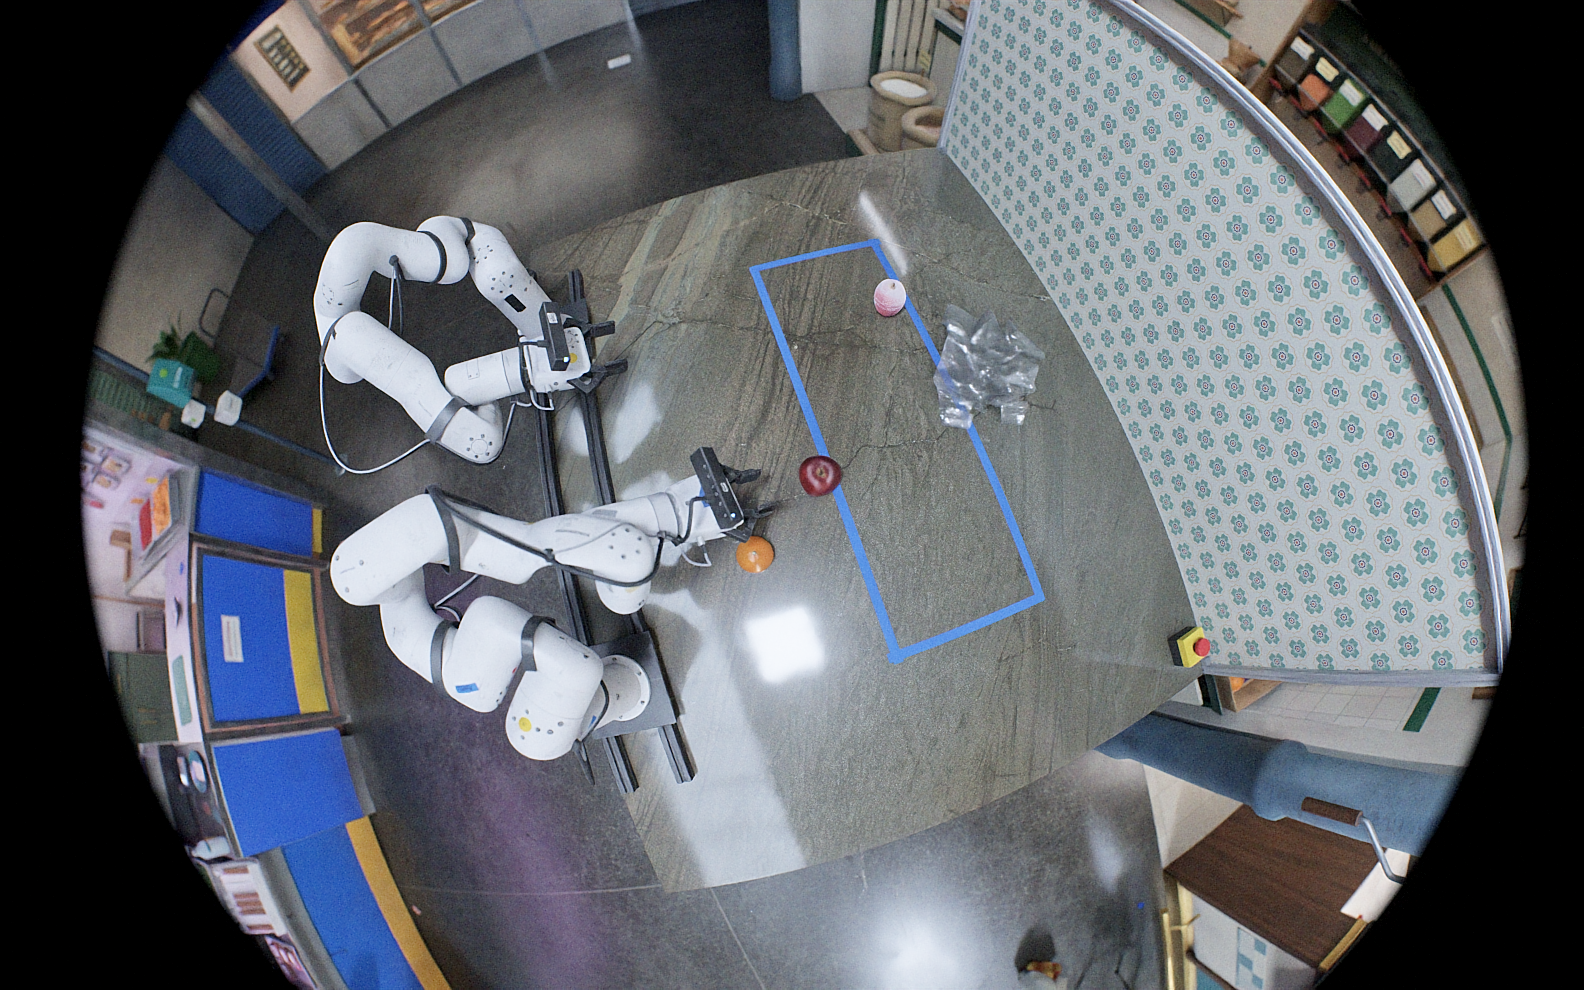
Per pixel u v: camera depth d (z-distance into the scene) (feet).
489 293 2.290
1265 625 1.951
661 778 2.441
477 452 1.990
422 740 4.895
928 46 7.491
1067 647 2.624
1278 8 2.813
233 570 3.554
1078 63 1.925
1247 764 2.255
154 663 3.449
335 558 1.216
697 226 3.584
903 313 3.298
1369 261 0.893
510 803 4.715
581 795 4.811
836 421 3.063
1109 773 4.750
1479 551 0.561
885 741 2.504
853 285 3.372
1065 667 2.588
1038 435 3.024
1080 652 2.610
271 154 7.216
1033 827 4.609
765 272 3.418
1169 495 2.710
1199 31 4.762
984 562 2.794
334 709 4.902
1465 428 0.597
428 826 4.479
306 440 6.325
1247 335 1.733
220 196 6.642
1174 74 1.385
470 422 1.909
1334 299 1.143
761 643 2.682
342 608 5.416
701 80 8.807
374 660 5.203
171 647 2.313
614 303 3.374
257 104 5.305
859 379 3.147
